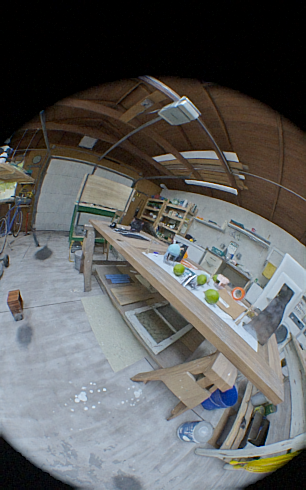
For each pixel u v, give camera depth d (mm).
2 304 465
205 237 2897
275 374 229
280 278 328
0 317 390
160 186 3462
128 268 1534
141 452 250
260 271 2069
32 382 309
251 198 1613
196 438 305
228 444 219
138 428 404
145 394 636
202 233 2935
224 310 479
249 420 364
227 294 706
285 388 832
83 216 2650
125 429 374
